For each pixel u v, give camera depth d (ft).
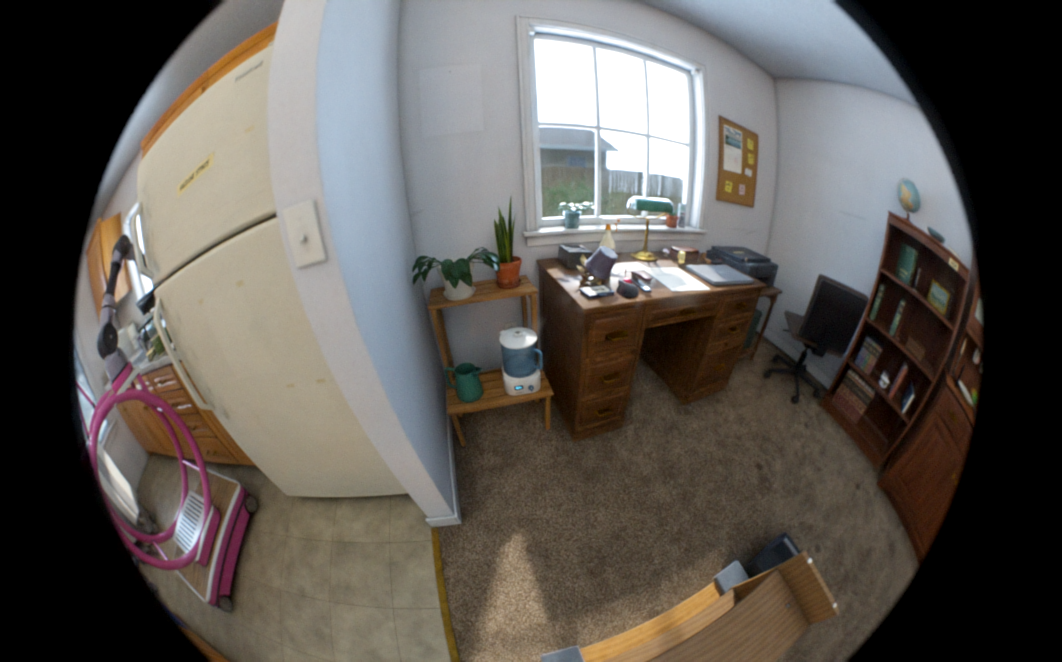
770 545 2.003
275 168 0.939
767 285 4.581
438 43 2.420
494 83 3.031
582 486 3.715
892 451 1.856
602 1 2.234
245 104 0.743
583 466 4.011
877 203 2.024
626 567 2.596
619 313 3.308
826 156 2.974
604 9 2.356
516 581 2.553
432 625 1.945
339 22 0.658
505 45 2.669
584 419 4.197
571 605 2.244
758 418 4.271
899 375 1.869
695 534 2.765
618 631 1.856
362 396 1.869
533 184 4.015
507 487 3.762
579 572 2.613
